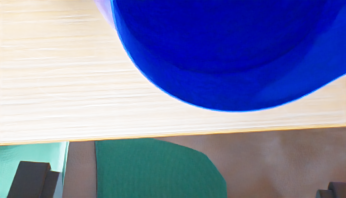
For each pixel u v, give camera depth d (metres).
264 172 0.785
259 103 0.295
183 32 0.369
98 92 0.420
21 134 0.424
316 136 0.776
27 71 0.413
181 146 0.769
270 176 0.787
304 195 0.795
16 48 0.409
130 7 0.374
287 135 0.773
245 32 0.357
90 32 0.409
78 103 0.421
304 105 0.432
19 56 0.410
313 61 0.299
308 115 0.434
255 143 0.772
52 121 0.423
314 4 0.330
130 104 0.423
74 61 0.413
